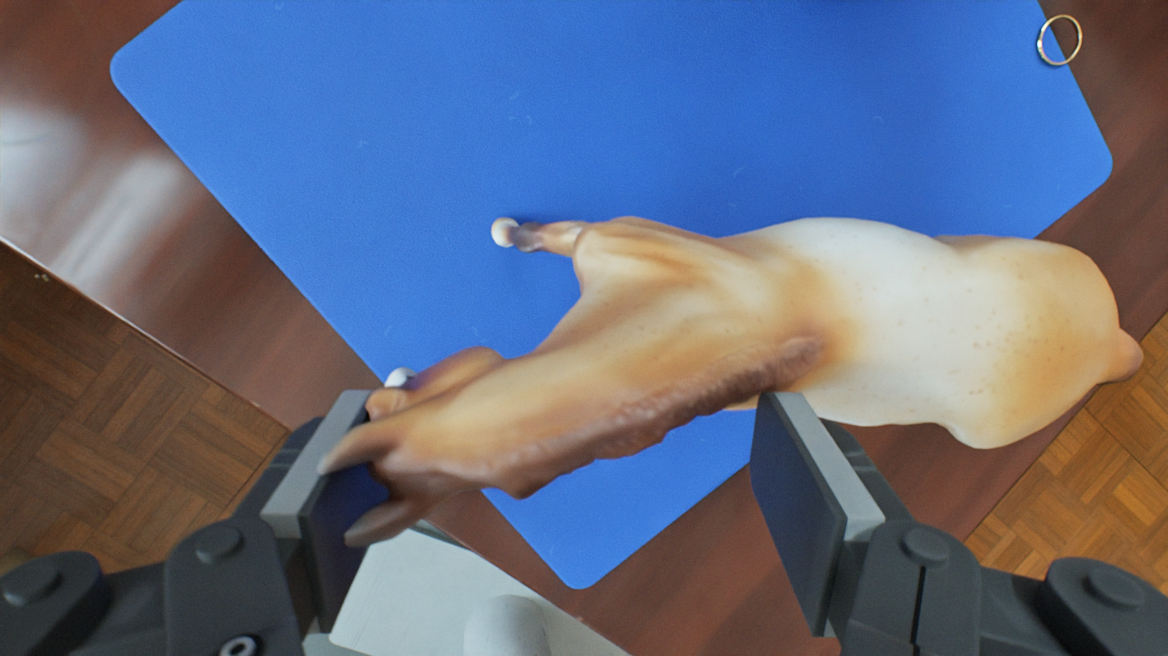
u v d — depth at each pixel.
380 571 0.665
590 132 0.237
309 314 0.237
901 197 0.260
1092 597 0.071
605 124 0.237
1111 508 1.191
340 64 0.220
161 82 0.212
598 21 0.230
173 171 0.221
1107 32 0.265
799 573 0.098
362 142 0.225
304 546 0.087
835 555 0.087
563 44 0.229
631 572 0.278
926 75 0.252
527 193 0.237
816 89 0.247
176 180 0.222
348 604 0.666
